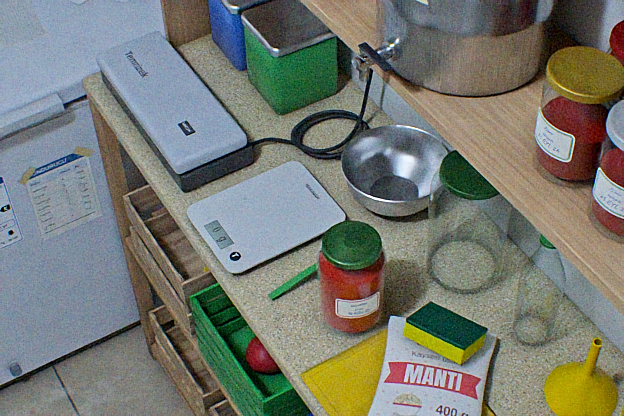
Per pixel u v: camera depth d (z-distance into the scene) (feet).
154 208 7.912
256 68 6.165
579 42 4.275
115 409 8.200
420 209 5.431
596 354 4.485
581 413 4.624
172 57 6.190
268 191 5.646
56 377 8.424
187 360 8.217
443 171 4.833
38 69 6.815
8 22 7.209
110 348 8.626
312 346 4.994
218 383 6.539
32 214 7.265
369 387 4.808
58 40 7.032
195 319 6.434
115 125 6.153
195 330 6.744
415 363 4.752
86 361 8.535
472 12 3.730
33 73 6.788
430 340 4.757
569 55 3.516
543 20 3.882
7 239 7.276
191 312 6.631
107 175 7.030
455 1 3.710
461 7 3.723
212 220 5.508
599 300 4.918
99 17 7.202
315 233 5.424
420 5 3.795
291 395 5.878
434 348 4.756
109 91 6.371
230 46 6.391
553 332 5.004
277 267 5.347
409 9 3.848
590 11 4.125
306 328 5.070
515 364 4.881
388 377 4.726
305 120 6.070
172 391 8.314
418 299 5.176
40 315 7.954
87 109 6.953
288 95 6.070
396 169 5.769
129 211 6.925
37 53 6.939
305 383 4.840
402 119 6.010
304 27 5.925
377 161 5.770
